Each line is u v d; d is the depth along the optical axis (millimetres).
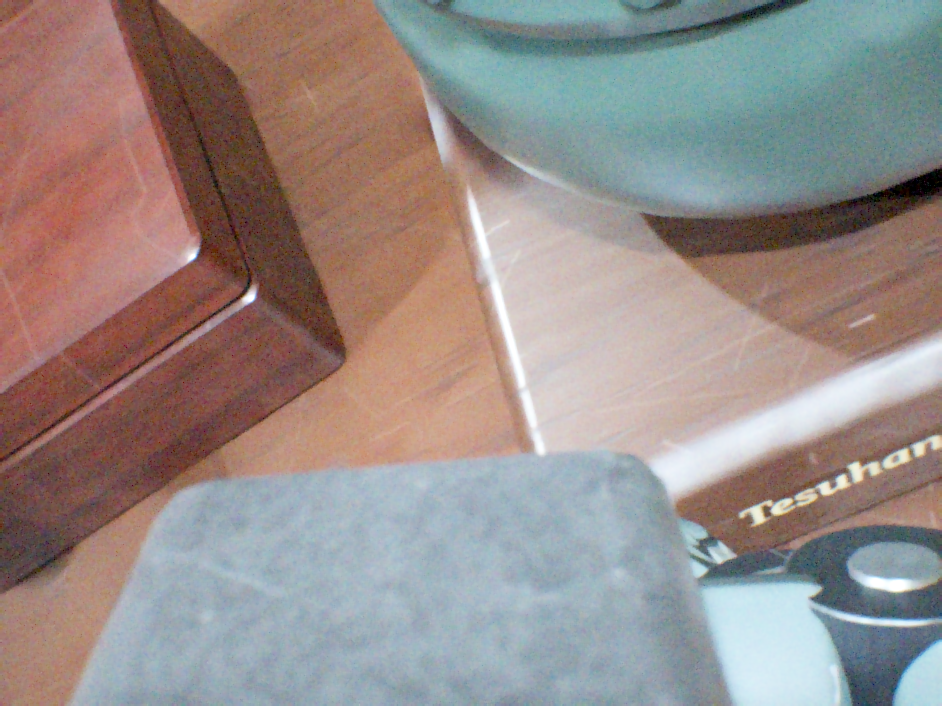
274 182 284
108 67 256
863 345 184
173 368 248
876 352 183
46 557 274
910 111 157
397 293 265
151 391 250
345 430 258
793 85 154
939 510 209
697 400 191
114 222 240
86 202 245
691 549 144
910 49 151
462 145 223
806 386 185
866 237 189
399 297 265
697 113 158
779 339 189
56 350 236
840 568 97
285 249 266
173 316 239
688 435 189
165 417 257
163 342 243
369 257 271
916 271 185
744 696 92
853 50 151
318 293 268
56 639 268
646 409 193
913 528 102
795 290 191
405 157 277
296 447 262
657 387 194
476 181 220
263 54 303
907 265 185
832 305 188
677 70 156
